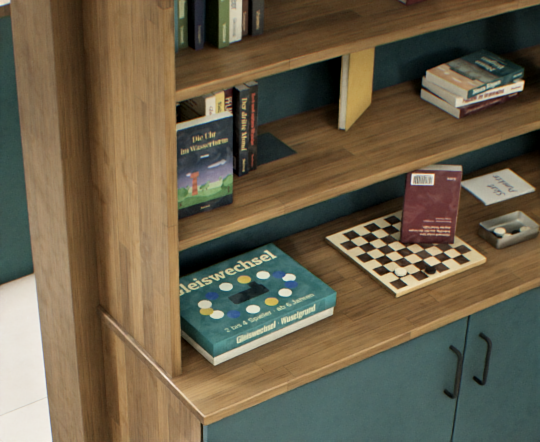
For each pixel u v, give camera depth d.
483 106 2.837
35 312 4.088
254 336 2.675
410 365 2.834
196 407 2.564
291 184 2.594
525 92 2.913
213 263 2.918
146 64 2.241
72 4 2.351
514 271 2.919
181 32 2.346
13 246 4.133
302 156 2.676
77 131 2.521
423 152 2.699
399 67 2.898
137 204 2.473
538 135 3.297
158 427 2.778
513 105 2.865
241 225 2.505
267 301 2.722
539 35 3.090
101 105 2.448
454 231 2.947
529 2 2.592
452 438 3.084
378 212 3.083
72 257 2.691
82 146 2.548
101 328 2.845
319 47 2.379
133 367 2.774
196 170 2.447
